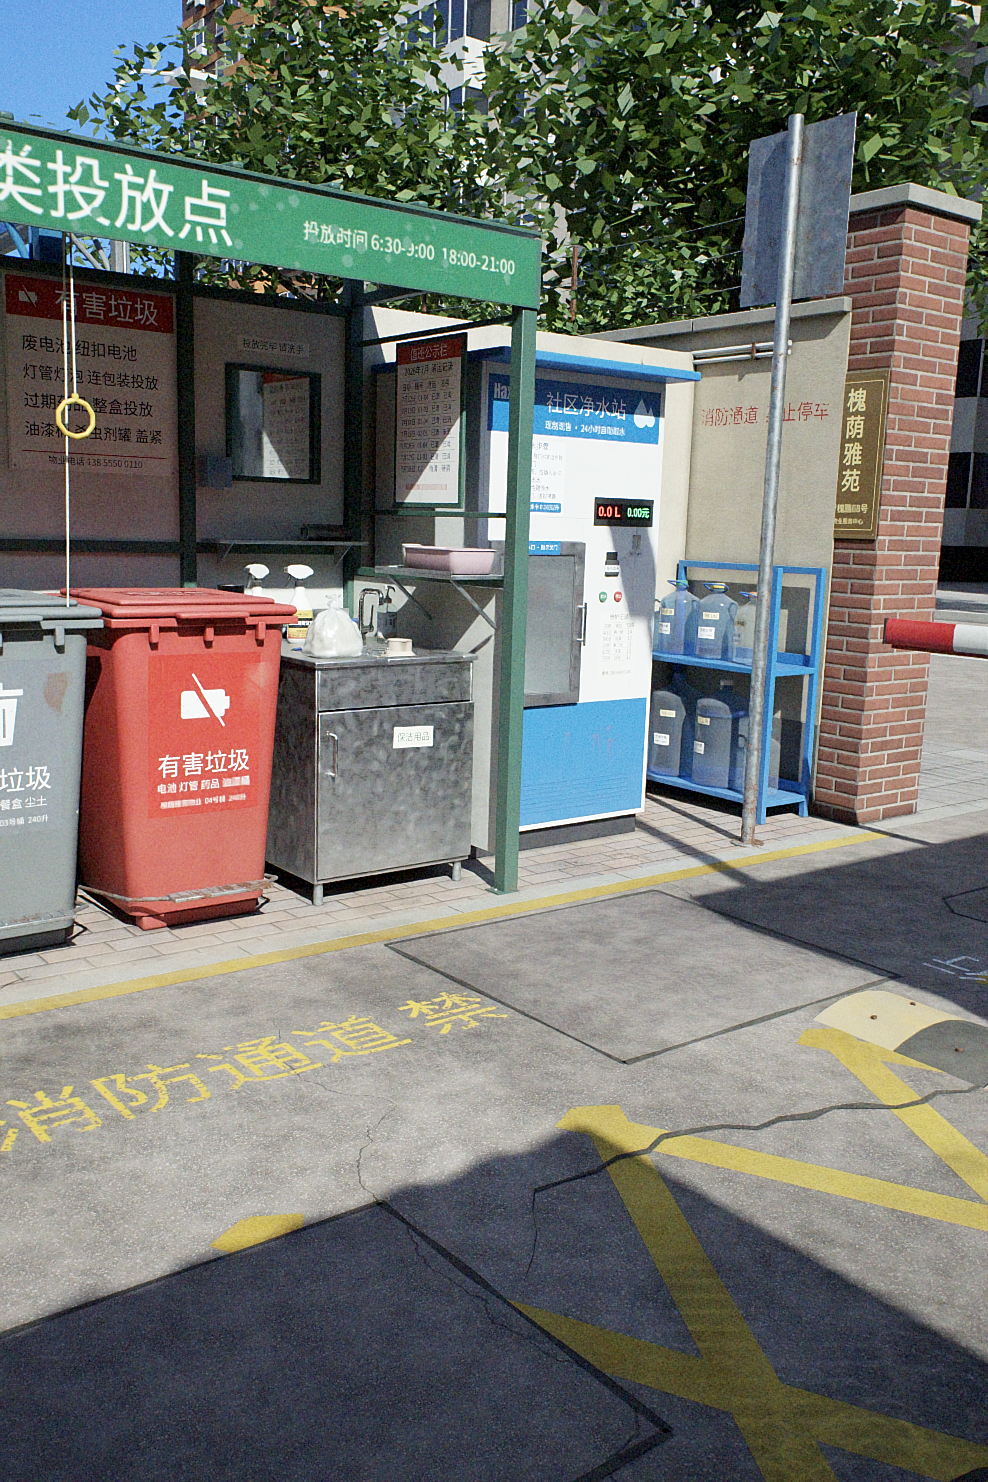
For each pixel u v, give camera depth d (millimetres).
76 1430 1800
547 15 6763
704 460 6162
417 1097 2862
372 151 10510
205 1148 2605
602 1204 2437
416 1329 2043
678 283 6250
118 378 4453
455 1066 3030
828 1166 2610
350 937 3934
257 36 10181
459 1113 2791
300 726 4192
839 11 7487
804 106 6977
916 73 6834
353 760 4201
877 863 5013
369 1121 2742
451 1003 3422
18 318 4223
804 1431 1843
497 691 4426
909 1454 1805
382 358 5102
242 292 4655
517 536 4238
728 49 7509
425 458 4645
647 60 7003
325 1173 2520
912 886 4701
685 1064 3082
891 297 5288
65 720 3650
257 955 3749
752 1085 2977
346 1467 1745
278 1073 2964
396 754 4302
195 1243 2267
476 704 4529
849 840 5369
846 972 3757
